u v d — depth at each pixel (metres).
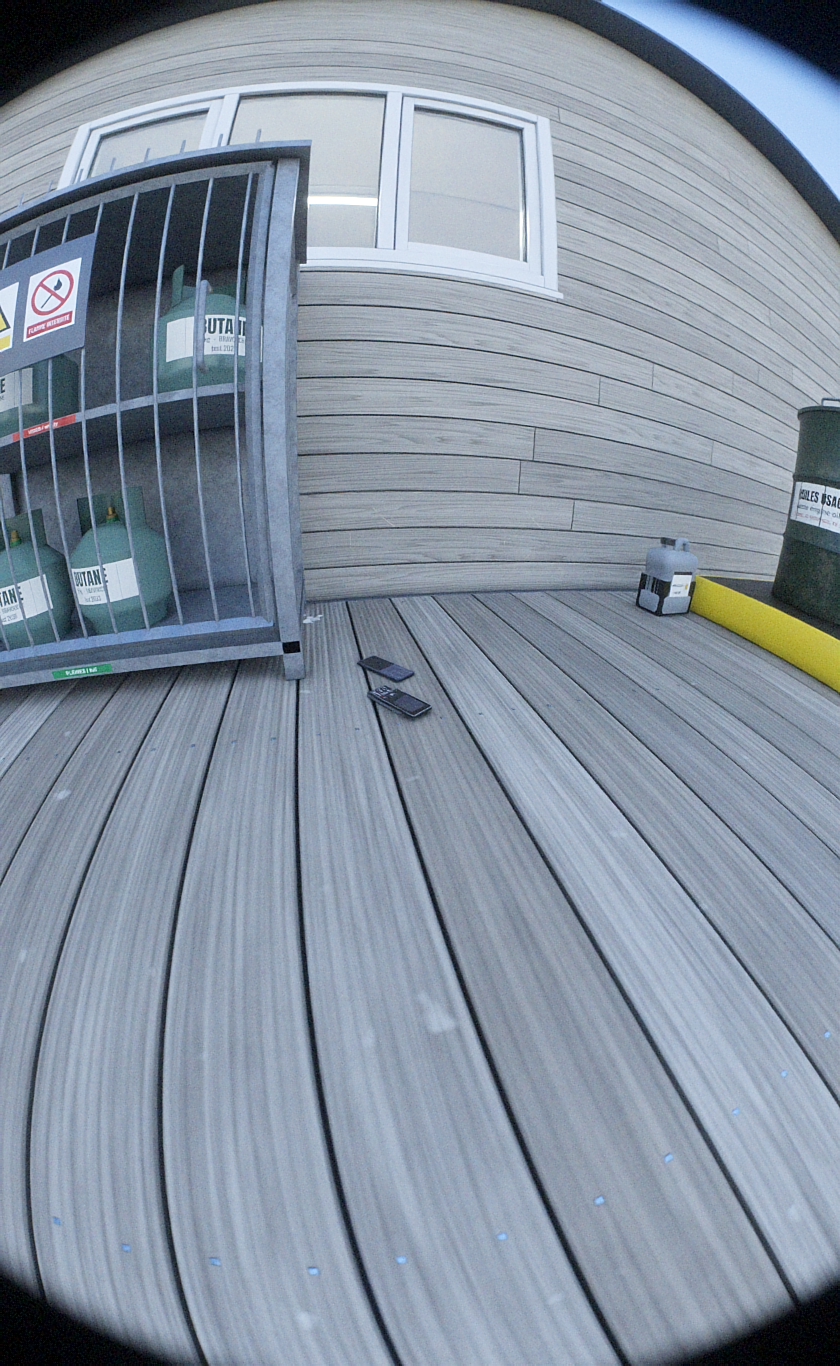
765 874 0.410
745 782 0.574
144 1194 0.110
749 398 1.362
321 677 0.876
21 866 0.371
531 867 0.461
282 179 0.373
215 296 0.576
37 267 0.302
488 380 1.168
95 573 0.764
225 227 0.546
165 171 0.284
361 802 0.556
